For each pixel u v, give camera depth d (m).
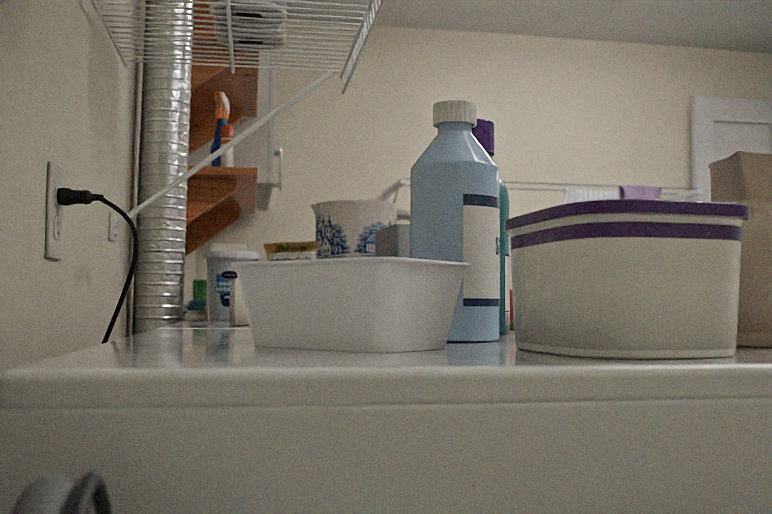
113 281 1.423
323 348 0.616
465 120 0.781
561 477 0.465
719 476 0.482
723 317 0.544
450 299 0.638
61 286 1.030
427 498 0.451
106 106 1.325
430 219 0.760
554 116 3.904
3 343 0.788
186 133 1.639
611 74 3.967
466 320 0.747
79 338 1.144
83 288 1.167
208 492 0.431
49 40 0.945
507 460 0.460
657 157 3.986
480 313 0.752
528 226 0.614
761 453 0.487
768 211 0.677
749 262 0.666
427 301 0.614
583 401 0.471
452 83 3.825
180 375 0.432
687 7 3.504
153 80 1.617
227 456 0.433
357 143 3.732
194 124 2.607
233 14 1.191
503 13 3.608
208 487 0.431
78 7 1.096
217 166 2.063
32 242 0.889
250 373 0.439
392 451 0.449
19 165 0.834
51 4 0.950
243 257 1.668
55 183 0.967
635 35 3.883
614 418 0.472
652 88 4.001
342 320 0.601
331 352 0.589
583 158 3.919
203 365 0.459
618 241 0.529
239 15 1.252
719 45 4.013
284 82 3.689
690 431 0.480
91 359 0.497
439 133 0.792
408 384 0.452
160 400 0.429
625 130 3.964
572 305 0.551
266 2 1.155
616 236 0.529
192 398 0.432
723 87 4.070
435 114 0.793
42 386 0.419
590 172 3.921
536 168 3.875
